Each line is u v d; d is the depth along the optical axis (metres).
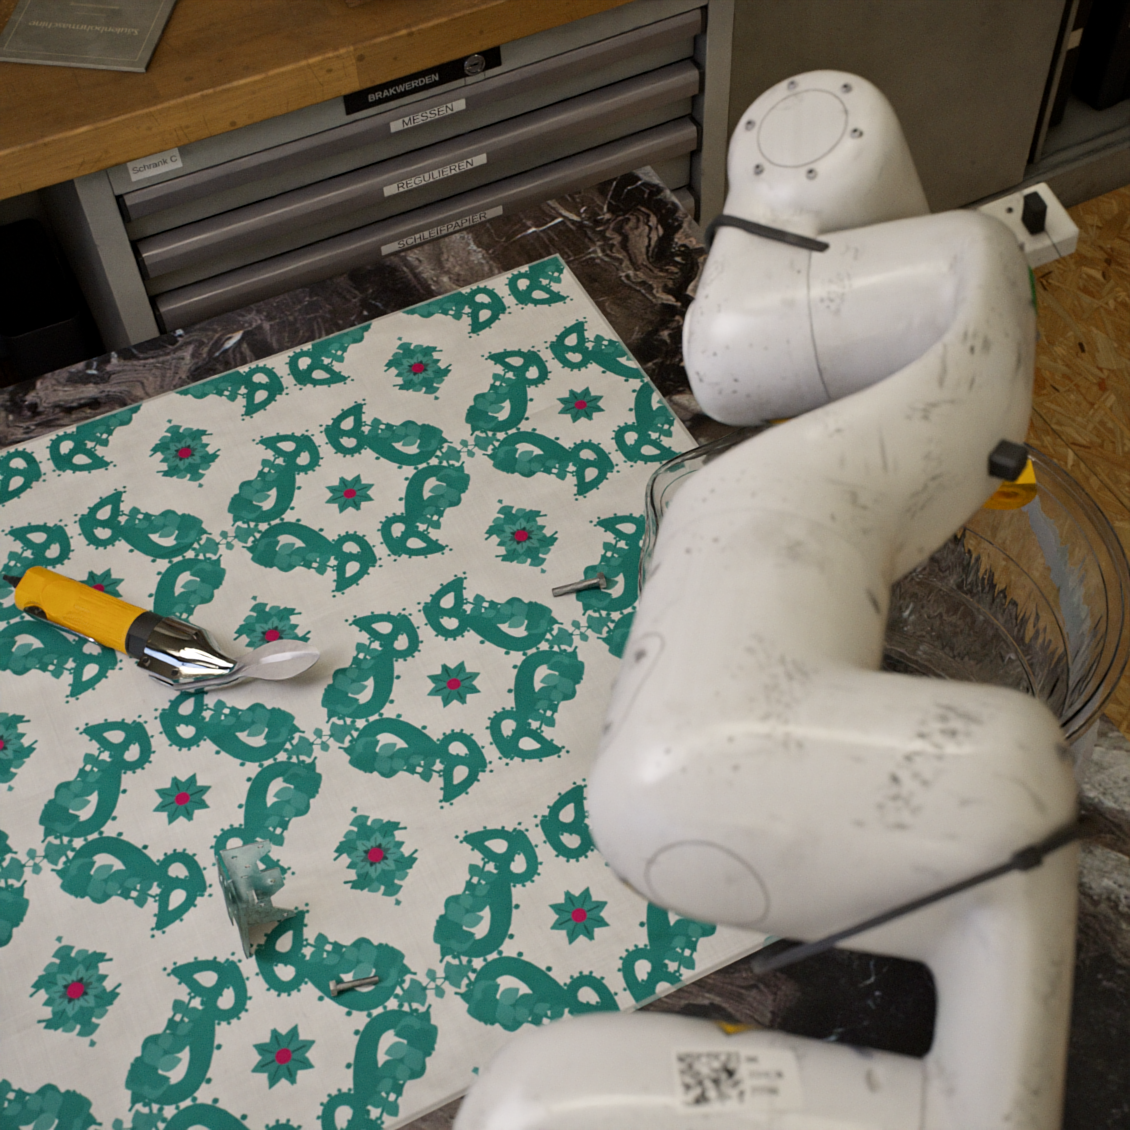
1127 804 1.273
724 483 0.576
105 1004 1.205
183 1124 1.150
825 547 0.551
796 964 1.203
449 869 1.258
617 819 0.499
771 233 0.697
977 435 0.606
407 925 1.232
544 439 1.521
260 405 1.560
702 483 0.584
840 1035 1.171
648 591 0.563
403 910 1.239
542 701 1.347
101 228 1.652
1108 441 2.456
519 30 1.675
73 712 1.358
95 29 1.622
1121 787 1.282
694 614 0.527
